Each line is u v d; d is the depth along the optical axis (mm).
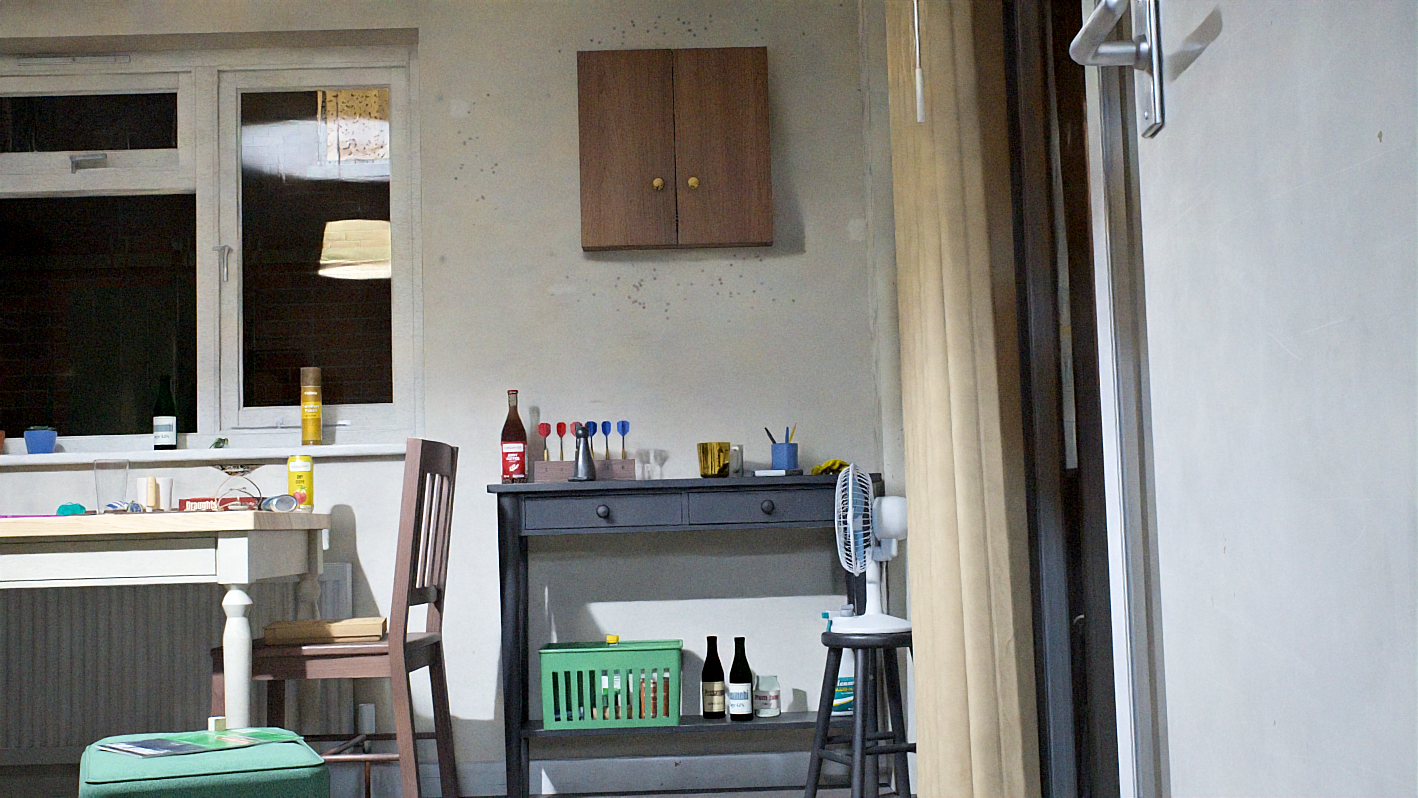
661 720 4050
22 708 4202
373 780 4284
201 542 3476
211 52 4598
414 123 4591
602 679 4213
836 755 3732
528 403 4383
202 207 4563
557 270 4412
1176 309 1151
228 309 4564
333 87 4632
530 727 4103
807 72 4466
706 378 4395
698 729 4053
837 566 4360
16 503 4341
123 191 4592
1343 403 840
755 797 4133
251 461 4359
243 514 3444
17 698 4209
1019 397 3065
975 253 3023
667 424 4384
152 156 4595
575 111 4448
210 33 4455
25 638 4217
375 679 4319
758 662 4337
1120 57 1186
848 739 3859
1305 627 907
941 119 3046
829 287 4419
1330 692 872
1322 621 880
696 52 4389
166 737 2803
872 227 4285
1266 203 951
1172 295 1160
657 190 4358
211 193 4567
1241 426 1011
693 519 4092
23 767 4287
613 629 4338
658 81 4381
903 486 4180
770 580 4355
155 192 4597
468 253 4412
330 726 4210
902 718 3903
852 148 4451
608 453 4226
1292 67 900
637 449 4377
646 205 4354
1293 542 923
